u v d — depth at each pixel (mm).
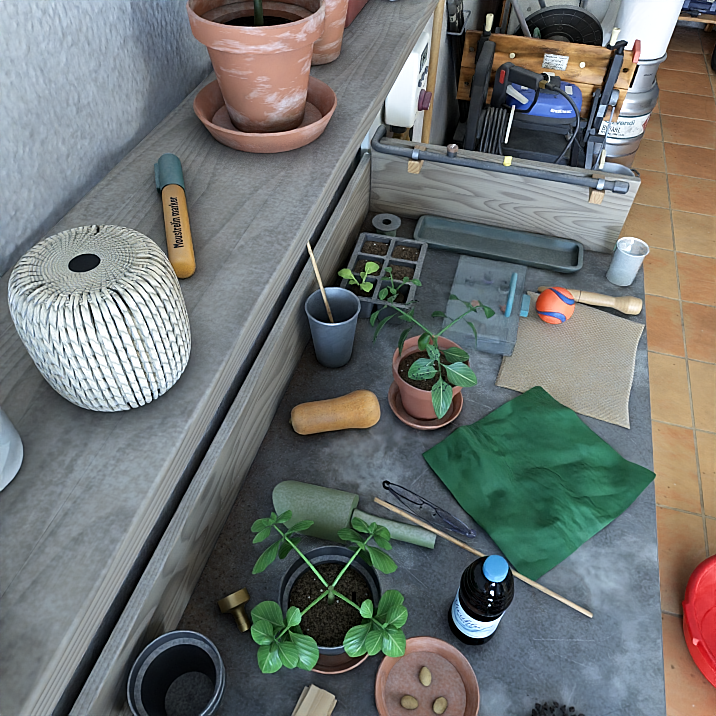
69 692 597
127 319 267
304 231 423
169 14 512
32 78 386
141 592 634
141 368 286
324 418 889
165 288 282
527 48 2202
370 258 1120
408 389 864
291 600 680
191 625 734
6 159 379
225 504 807
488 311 896
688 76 3807
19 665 232
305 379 992
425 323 1084
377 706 662
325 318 1006
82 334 261
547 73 2153
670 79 3773
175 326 294
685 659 1533
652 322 2337
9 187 386
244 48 421
